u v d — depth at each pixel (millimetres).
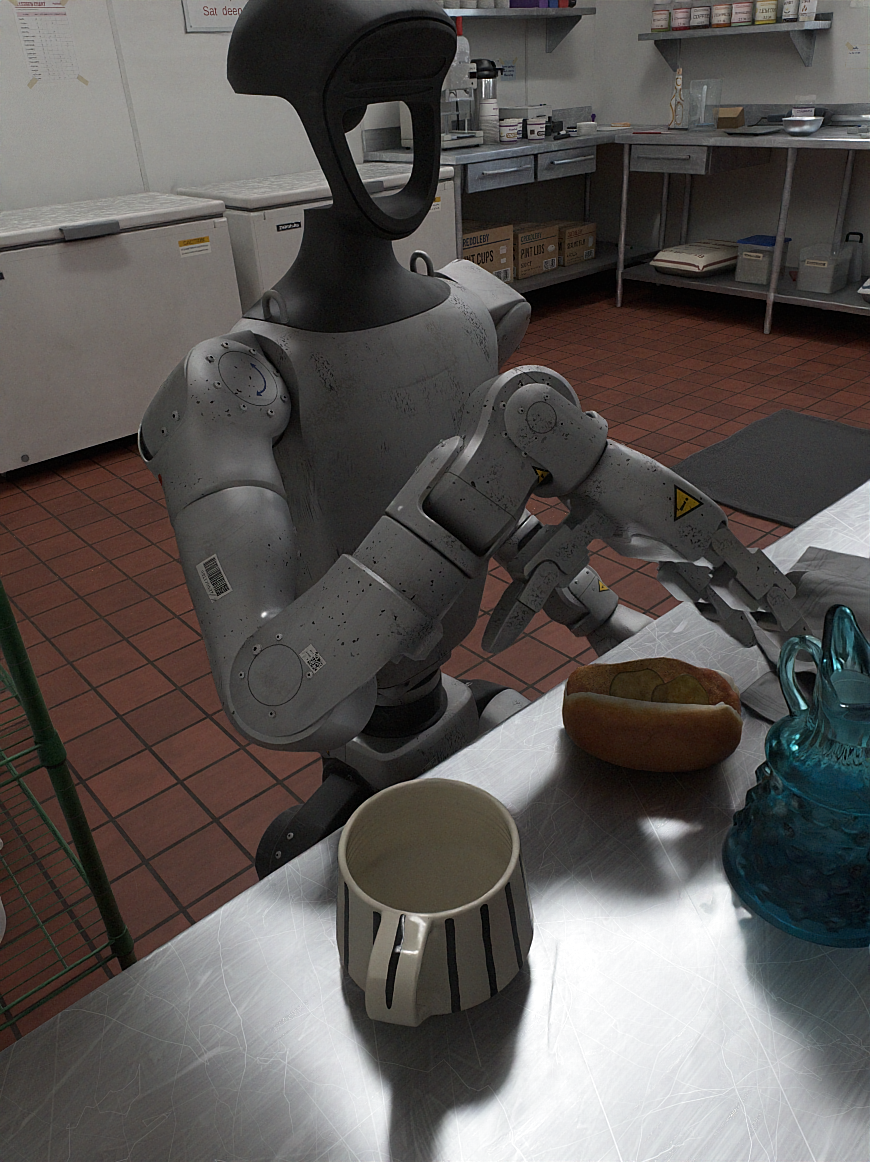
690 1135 341
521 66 4977
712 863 455
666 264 4781
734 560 468
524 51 4953
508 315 690
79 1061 379
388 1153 341
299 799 1757
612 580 2431
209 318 3457
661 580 540
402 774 743
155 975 414
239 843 1665
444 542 436
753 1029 377
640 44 5067
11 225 3013
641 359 4174
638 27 5037
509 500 443
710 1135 341
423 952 337
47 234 2954
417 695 746
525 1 4623
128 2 3530
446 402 607
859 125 3975
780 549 734
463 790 412
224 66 3872
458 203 4175
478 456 439
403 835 435
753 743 531
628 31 5092
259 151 4117
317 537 593
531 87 5079
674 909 431
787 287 4439
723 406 3571
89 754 1907
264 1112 357
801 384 3756
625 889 443
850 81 4324
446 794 418
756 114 4698
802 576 642
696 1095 354
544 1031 381
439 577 440
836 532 755
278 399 521
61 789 1130
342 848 381
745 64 4669
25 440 3148
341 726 452
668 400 3665
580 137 4591
